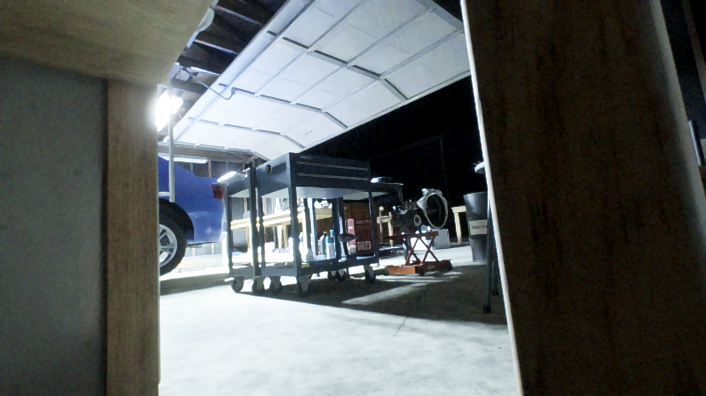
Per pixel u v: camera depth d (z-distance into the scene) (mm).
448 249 5691
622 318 66
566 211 73
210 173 7548
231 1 3063
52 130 689
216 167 7751
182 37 621
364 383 756
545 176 76
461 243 7048
